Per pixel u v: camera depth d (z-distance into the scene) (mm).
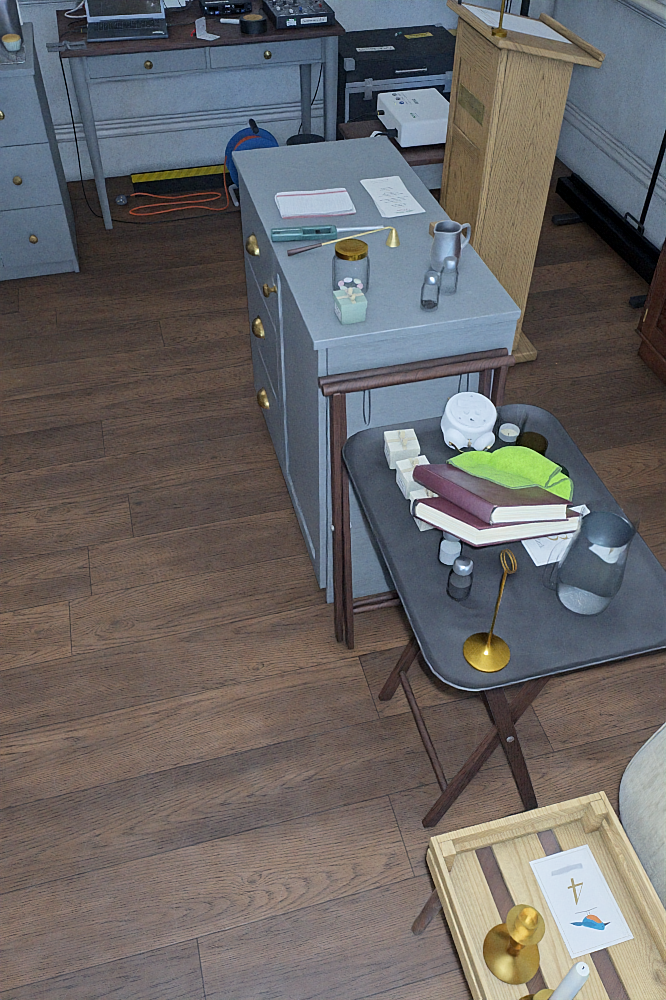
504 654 1257
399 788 1919
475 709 2064
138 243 3702
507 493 1319
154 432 2799
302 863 1799
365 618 2259
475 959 1178
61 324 3250
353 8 3950
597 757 1975
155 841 1831
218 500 2574
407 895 1753
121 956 1669
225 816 1871
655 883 1293
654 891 1244
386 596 2150
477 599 1339
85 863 1797
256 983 1636
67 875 1779
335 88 3611
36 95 2998
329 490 1980
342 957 1669
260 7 3645
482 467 1455
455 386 1851
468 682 1229
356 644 2199
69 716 2047
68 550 2427
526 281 2866
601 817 1341
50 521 2509
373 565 2226
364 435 1605
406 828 1853
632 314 3314
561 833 1380
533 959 1238
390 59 3639
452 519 1286
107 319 3276
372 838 1838
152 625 2240
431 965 1659
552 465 1418
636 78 3648
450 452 1587
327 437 1860
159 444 2756
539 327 3247
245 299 3382
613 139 3878
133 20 3460
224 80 4024
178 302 3364
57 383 2986
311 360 1816
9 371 3035
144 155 4145
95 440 2769
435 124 2878
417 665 2154
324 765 1958
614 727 2031
